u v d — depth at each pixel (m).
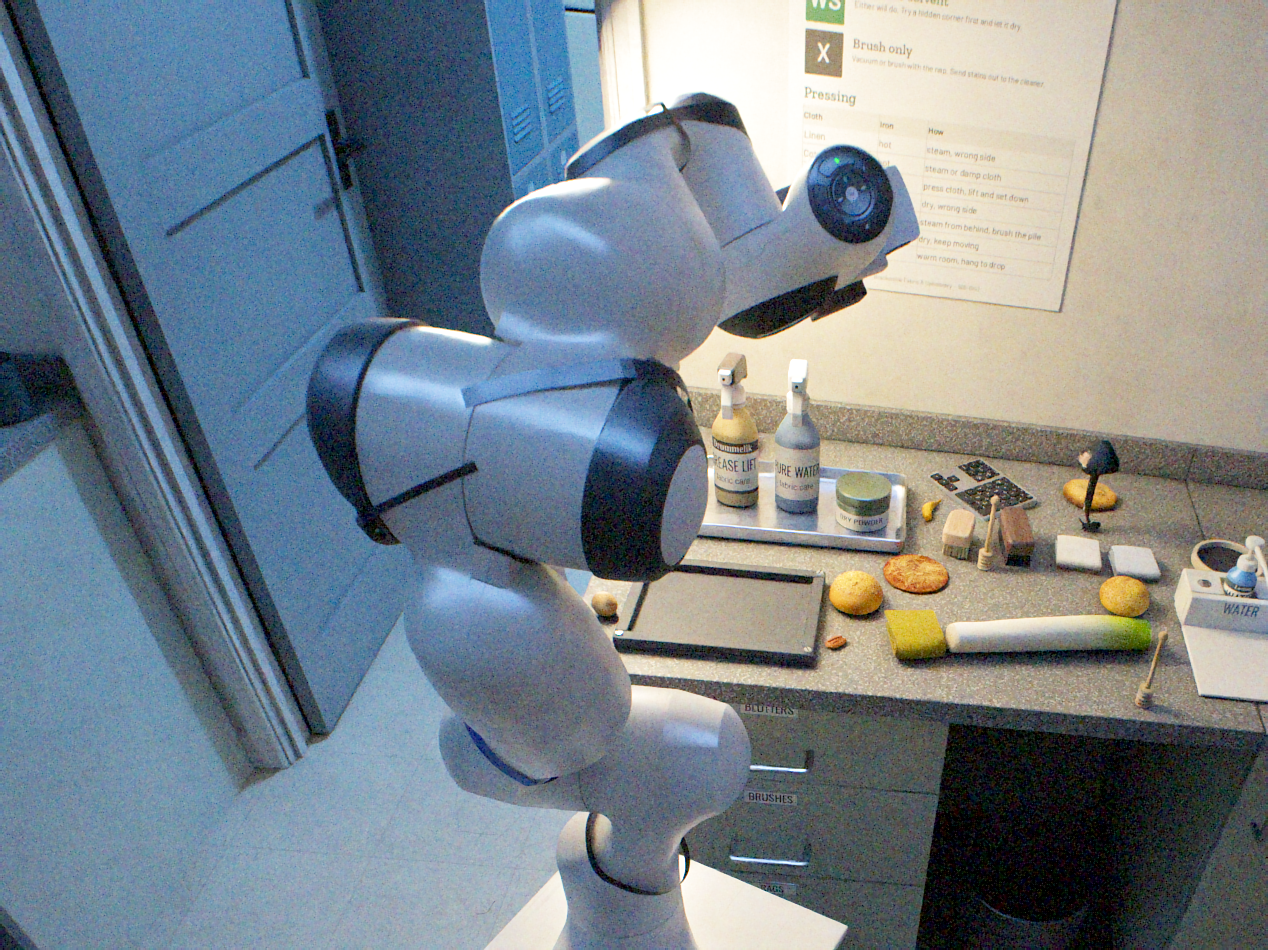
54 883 1.681
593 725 0.677
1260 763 1.384
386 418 0.508
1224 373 1.610
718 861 1.541
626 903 0.925
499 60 2.167
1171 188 1.414
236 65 1.777
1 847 1.562
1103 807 2.233
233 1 1.743
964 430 1.665
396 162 2.279
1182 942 1.685
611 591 1.331
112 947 1.835
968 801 2.319
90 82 1.424
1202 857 1.559
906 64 1.304
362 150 2.259
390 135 2.238
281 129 1.918
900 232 0.913
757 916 1.171
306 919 1.995
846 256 0.795
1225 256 1.480
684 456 0.535
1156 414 1.662
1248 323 1.551
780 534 1.435
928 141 1.371
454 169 2.293
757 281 0.799
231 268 1.835
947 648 1.330
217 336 1.816
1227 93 1.326
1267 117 1.346
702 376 1.618
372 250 2.325
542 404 0.508
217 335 1.815
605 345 0.538
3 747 1.550
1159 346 1.580
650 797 0.818
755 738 1.356
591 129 3.290
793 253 0.786
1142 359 1.595
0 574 1.513
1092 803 2.331
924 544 1.494
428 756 2.328
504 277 0.525
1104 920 2.232
